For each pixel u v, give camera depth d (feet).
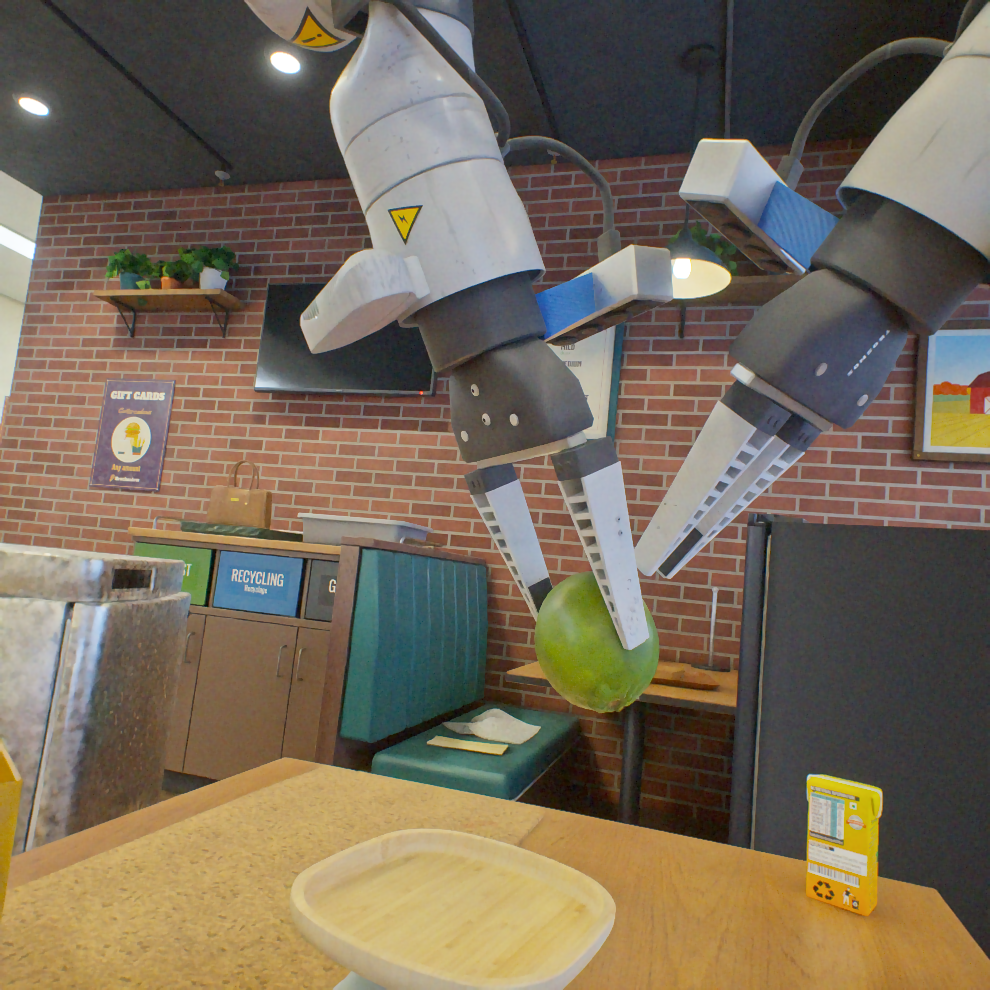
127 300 13.144
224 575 10.205
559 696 10.471
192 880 1.921
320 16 1.111
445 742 7.771
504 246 1.059
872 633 4.306
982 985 1.855
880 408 9.763
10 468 13.975
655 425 10.583
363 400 12.014
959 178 0.862
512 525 1.306
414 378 11.423
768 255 1.177
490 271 1.050
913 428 9.585
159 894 1.830
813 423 1.132
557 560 10.736
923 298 0.927
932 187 0.874
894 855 4.101
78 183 13.946
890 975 1.844
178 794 10.145
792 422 1.088
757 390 0.985
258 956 1.592
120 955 1.552
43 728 4.804
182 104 11.122
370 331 1.164
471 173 1.050
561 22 8.733
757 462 1.115
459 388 1.200
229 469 12.585
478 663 10.442
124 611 5.185
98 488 13.329
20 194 14.680
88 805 5.004
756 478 1.113
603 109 10.188
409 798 2.770
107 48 10.090
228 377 12.839
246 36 9.538
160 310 13.456
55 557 4.941
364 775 3.013
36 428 13.925
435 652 8.844
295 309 12.222
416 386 11.395
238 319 12.938
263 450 12.440
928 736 4.090
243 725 9.802
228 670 9.978
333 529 10.265
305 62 9.835
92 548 13.190
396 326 11.634
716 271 8.837
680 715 9.972
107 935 1.625
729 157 1.027
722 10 8.344
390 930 1.336
